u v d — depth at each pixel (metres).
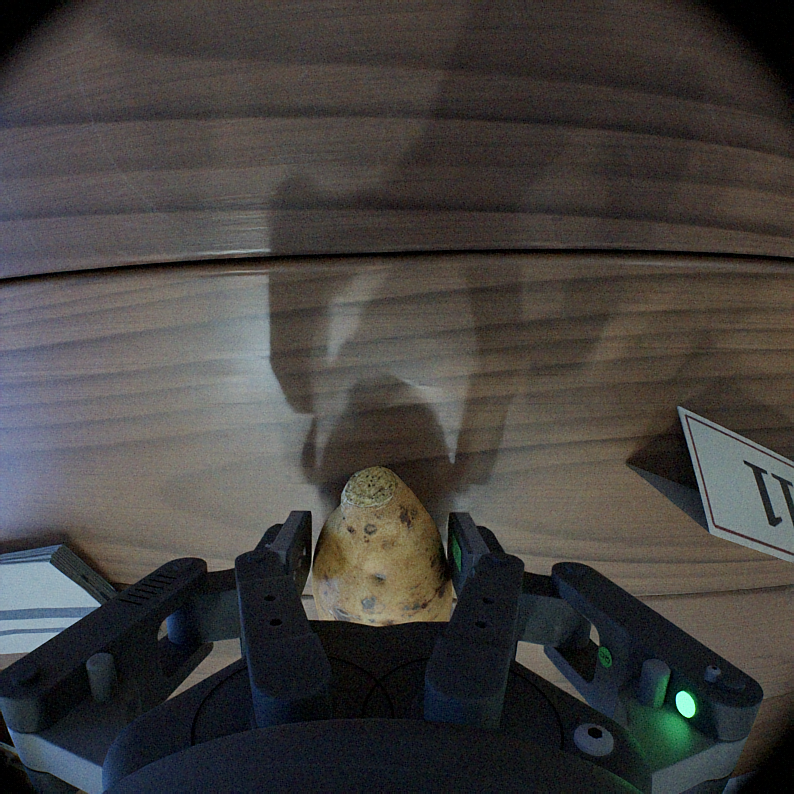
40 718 0.065
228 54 0.095
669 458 0.156
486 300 0.127
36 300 0.133
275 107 0.102
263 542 0.143
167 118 0.103
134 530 0.196
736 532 0.120
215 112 0.103
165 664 0.103
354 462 0.165
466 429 0.153
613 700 0.090
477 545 0.133
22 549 0.215
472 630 0.082
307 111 0.102
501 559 0.119
